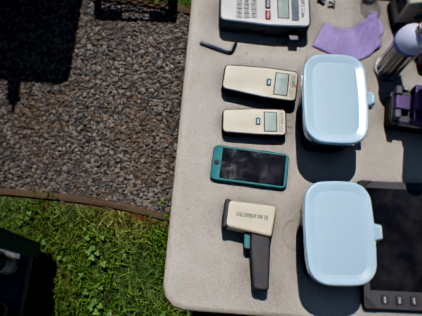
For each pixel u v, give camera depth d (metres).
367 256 0.850
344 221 0.867
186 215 0.968
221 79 1.052
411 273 0.934
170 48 1.897
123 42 1.906
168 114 1.820
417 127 0.995
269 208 0.931
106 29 1.920
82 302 1.627
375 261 0.846
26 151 1.768
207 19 1.093
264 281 0.899
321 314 0.921
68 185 1.741
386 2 1.117
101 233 1.693
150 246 1.685
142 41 1.904
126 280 1.651
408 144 1.022
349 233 0.861
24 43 1.894
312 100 0.931
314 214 0.869
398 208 0.969
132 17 1.938
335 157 1.009
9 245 1.268
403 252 0.945
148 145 1.790
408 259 0.941
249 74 1.023
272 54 1.072
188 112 1.029
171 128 1.811
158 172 1.763
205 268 0.940
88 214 1.710
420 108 0.949
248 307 0.922
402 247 0.948
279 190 0.987
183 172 0.992
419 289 0.926
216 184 0.987
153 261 1.671
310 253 0.847
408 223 0.961
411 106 0.986
